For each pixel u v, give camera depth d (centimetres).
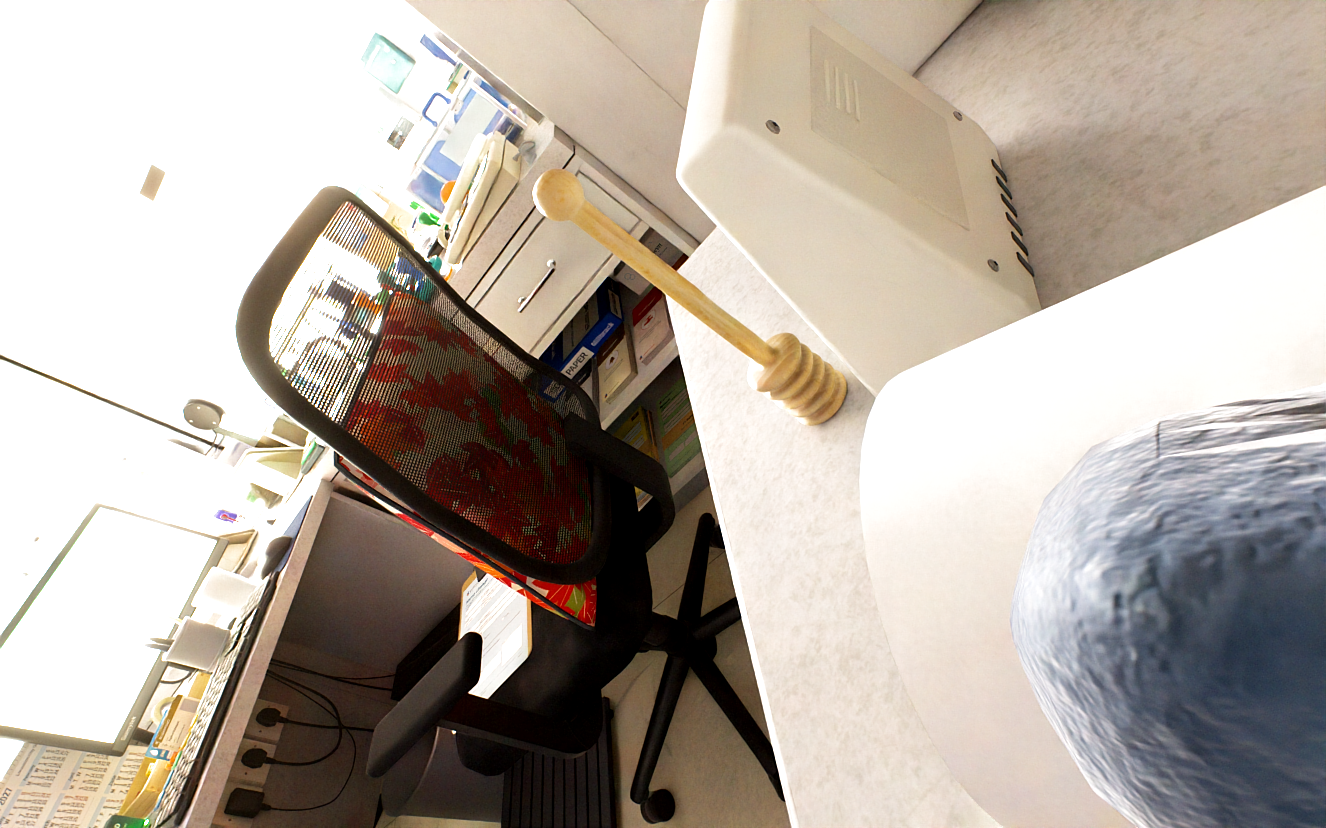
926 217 15.6
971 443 8.2
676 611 158.7
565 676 94.7
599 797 142.7
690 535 168.1
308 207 78.7
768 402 24.3
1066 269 17.2
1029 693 7.4
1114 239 16.5
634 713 153.5
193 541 158.2
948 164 17.6
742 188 14.3
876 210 14.7
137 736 168.0
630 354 152.2
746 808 119.1
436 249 152.1
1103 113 18.6
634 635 92.8
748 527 22.0
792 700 17.6
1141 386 6.9
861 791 15.0
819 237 15.1
